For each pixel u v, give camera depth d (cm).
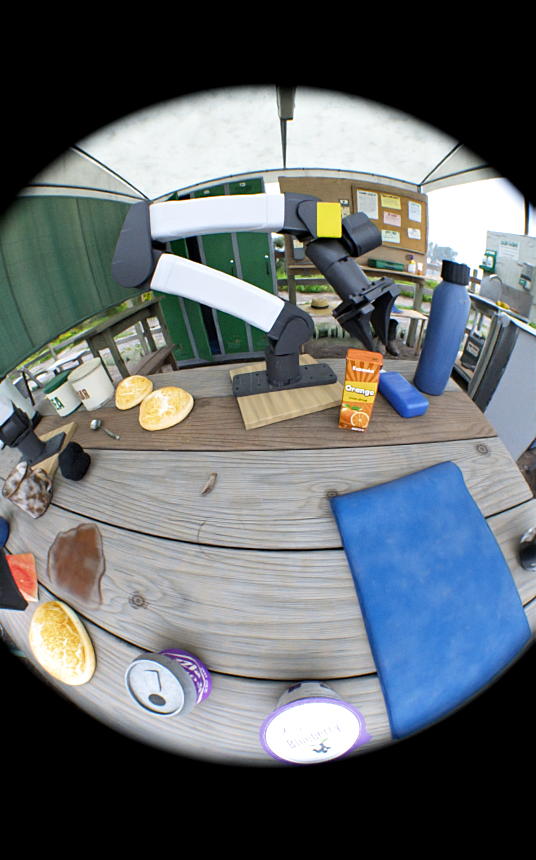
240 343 203.1
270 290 165.2
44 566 16.4
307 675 10.3
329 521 22.2
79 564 18.0
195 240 161.4
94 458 33.0
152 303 124.9
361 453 28.5
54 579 15.4
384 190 101.5
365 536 19.5
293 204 18.4
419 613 12.2
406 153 53.9
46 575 15.5
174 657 10.5
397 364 46.2
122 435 37.1
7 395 34.9
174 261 22.0
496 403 77.1
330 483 25.8
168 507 25.2
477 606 10.0
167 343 157.5
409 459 26.5
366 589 15.4
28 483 21.0
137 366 143.7
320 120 41.5
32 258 46.1
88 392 43.3
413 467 25.4
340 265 24.5
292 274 181.4
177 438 34.8
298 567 18.8
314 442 31.1
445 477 21.4
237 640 13.5
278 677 10.4
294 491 25.6
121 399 42.4
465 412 31.6
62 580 15.7
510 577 10.2
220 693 9.0
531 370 52.1
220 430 35.1
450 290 22.8
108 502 25.8
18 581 11.0
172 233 19.4
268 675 10.6
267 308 29.0
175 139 50.3
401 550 17.6
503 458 22.5
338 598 15.8
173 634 13.6
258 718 6.8
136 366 144.1
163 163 74.7
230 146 71.6
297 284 219.0
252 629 14.3
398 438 29.6
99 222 82.4
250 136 62.1
